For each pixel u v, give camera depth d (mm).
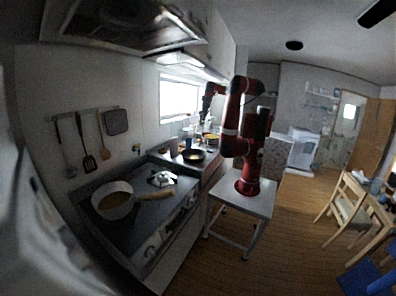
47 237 108
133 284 616
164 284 560
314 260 759
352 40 771
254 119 741
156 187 680
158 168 870
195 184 745
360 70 1313
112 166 707
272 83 2821
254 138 778
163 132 1132
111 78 579
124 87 675
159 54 665
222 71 1252
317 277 599
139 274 359
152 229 433
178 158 948
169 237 558
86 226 539
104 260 632
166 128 1160
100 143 610
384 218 413
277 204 1566
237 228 1240
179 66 735
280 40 1500
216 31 907
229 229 1229
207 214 942
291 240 1029
